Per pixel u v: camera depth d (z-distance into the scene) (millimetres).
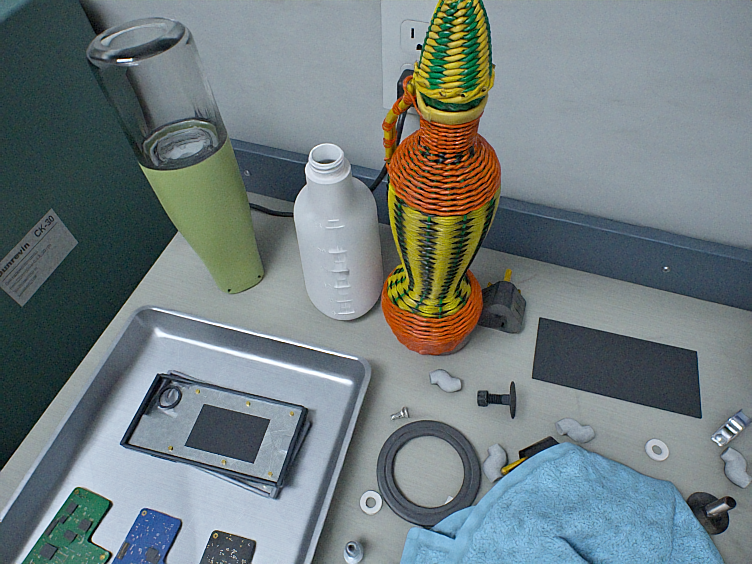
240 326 501
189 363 511
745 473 425
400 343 519
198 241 489
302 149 597
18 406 558
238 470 437
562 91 439
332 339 524
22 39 461
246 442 450
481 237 381
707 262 495
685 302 537
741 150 428
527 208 525
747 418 461
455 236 356
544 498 377
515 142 494
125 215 640
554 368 495
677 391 478
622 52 398
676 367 492
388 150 369
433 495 434
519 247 565
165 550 411
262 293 559
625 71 409
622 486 389
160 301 557
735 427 448
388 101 499
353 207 423
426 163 331
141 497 439
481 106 300
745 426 445
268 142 607
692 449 450
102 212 603
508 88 453
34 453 465
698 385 480
